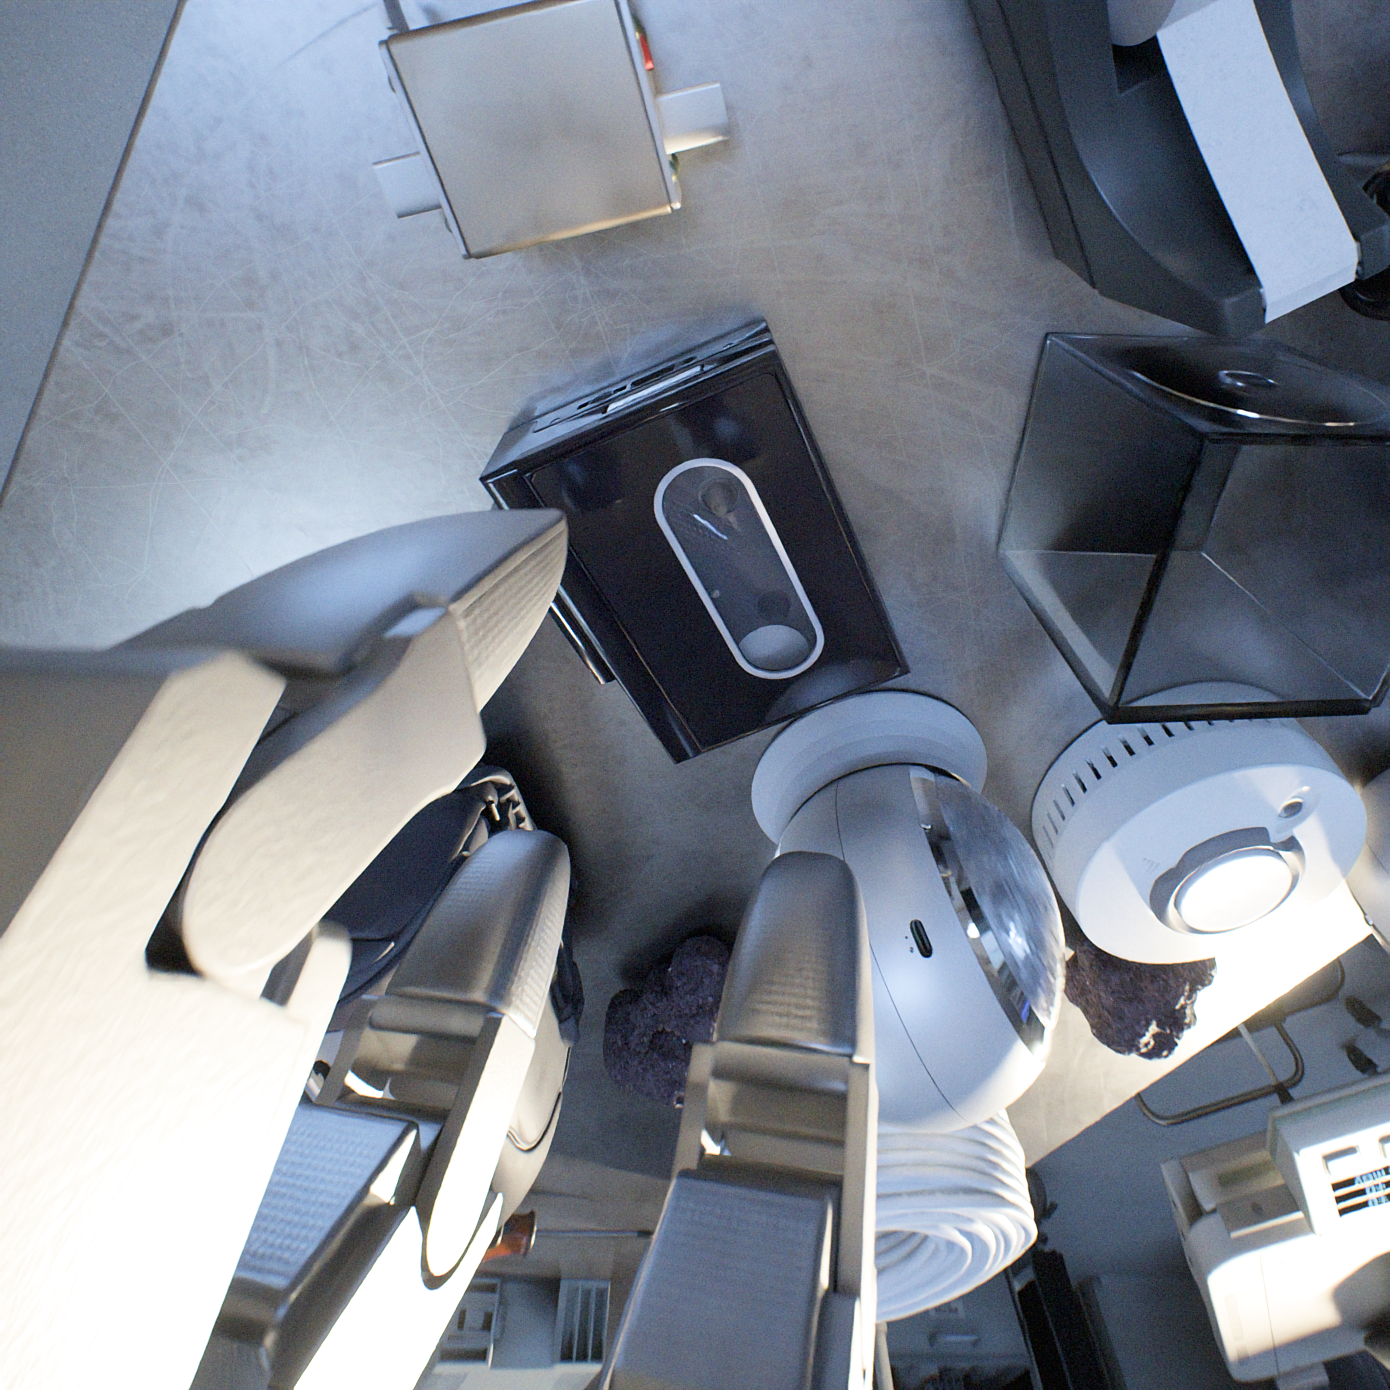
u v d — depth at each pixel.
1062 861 0.288
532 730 0.263
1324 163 0.156
